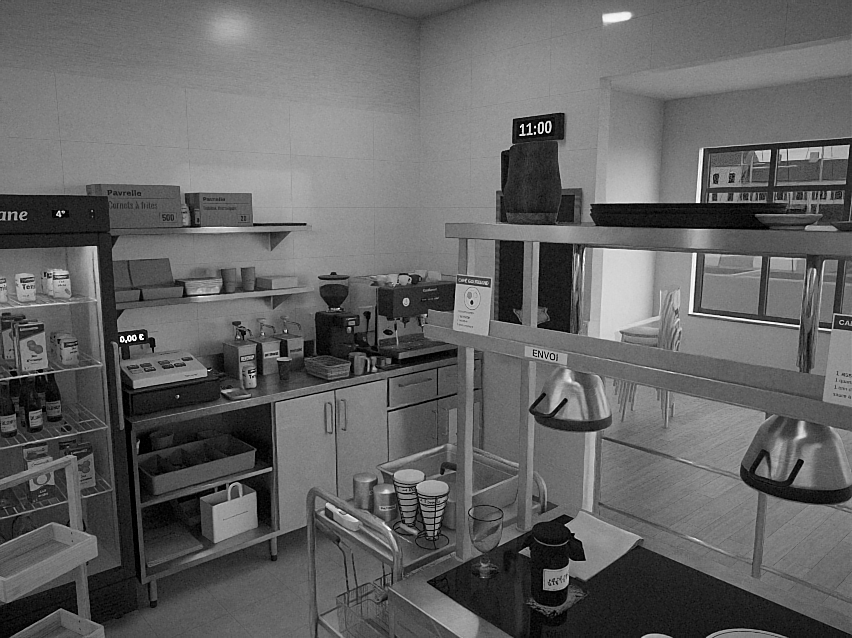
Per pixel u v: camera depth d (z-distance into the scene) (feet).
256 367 11.585
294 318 12.981
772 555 11.312
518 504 6.042
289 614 9.658
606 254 23.262
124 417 9.341
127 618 9.562
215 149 11.531
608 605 4.871
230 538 10.692
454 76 13.539
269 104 12.096
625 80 20.706
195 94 11.189
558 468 12.549
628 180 23.617
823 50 16.804
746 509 13.049
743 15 9.216
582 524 6.084
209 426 11.987
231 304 12.073
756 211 3.678
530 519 6.052
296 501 11.052
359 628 5.996
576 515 6.342
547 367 12.496
